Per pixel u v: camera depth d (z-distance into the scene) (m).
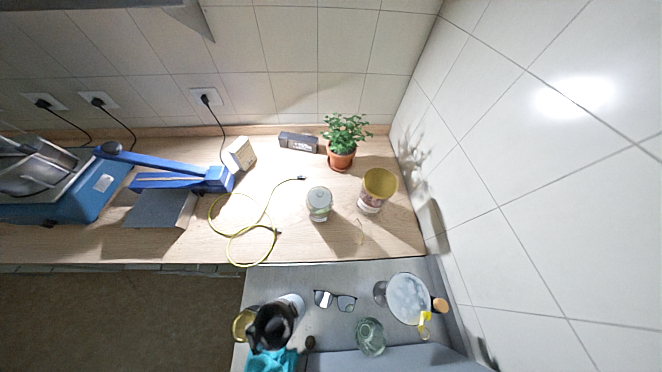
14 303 1.079
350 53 0.604
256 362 0.402
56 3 0.302
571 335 0.236
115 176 0.663
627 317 0.188
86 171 0.580
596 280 0.214
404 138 0.764
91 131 0.802
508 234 0.331
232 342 1.049
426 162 0.608
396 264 0.571
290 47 0.579
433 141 0.566
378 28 0.541
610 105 0.201
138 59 0.573
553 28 0.252
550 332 0.260
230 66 0.619
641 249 0.180
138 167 0.753
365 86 0.715
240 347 0.435
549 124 0.264
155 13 0.475
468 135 0.426
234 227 0.620
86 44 0.522
